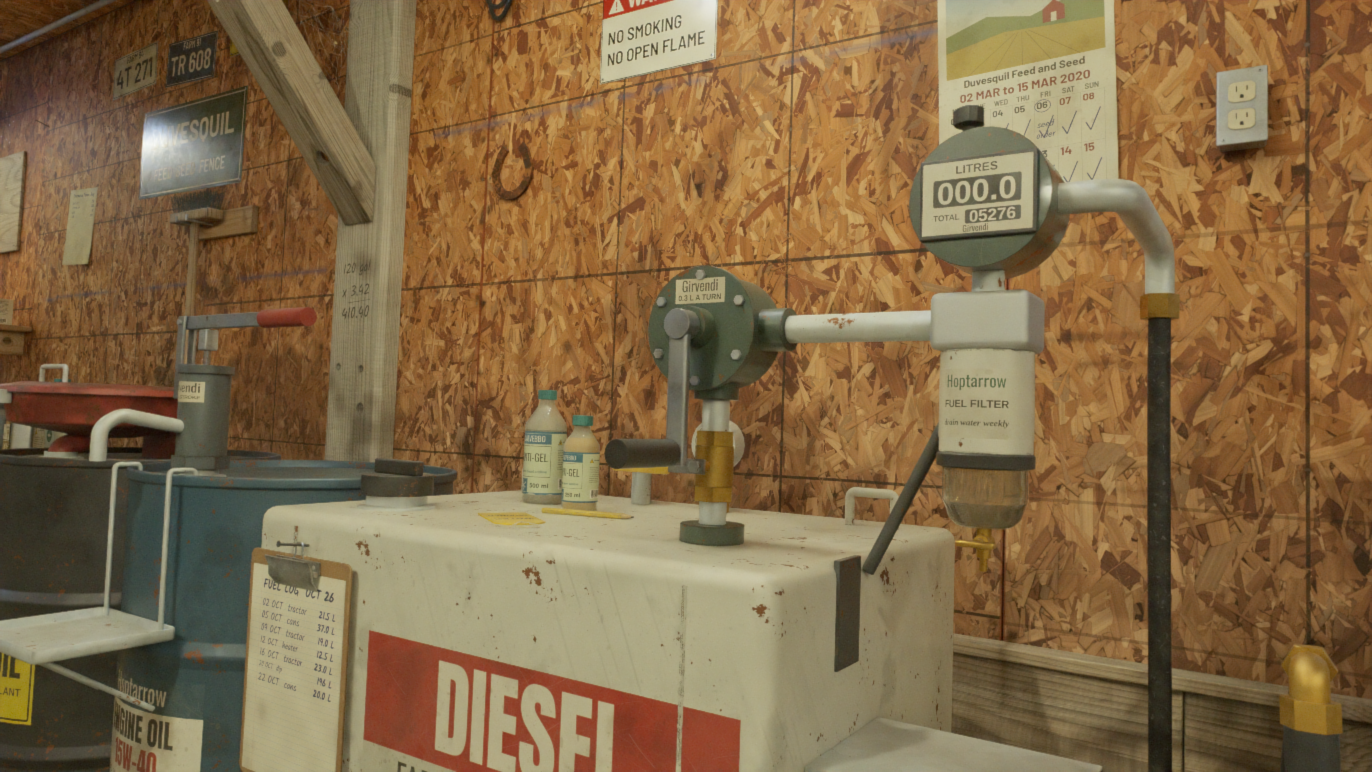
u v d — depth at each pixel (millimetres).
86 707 1802
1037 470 1449
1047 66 1479
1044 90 1479
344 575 1202
